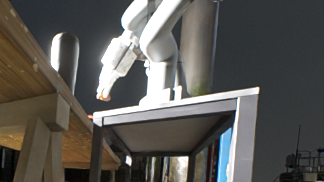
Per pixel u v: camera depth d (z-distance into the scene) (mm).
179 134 676
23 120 371
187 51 2379
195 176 2242
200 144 715
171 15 471
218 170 2327
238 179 369
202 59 2259
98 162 551
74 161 1692
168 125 585
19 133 447
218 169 2329
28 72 277
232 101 381
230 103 383
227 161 2262
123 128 657
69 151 1074
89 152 1049
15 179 305
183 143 811
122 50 687
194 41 2317
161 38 504
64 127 371
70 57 452
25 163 305
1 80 307
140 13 595
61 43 452
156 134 701
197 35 2298
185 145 847
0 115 407
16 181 303
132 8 608
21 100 376
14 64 259
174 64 557
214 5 2249
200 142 718
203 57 2256
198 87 2264
